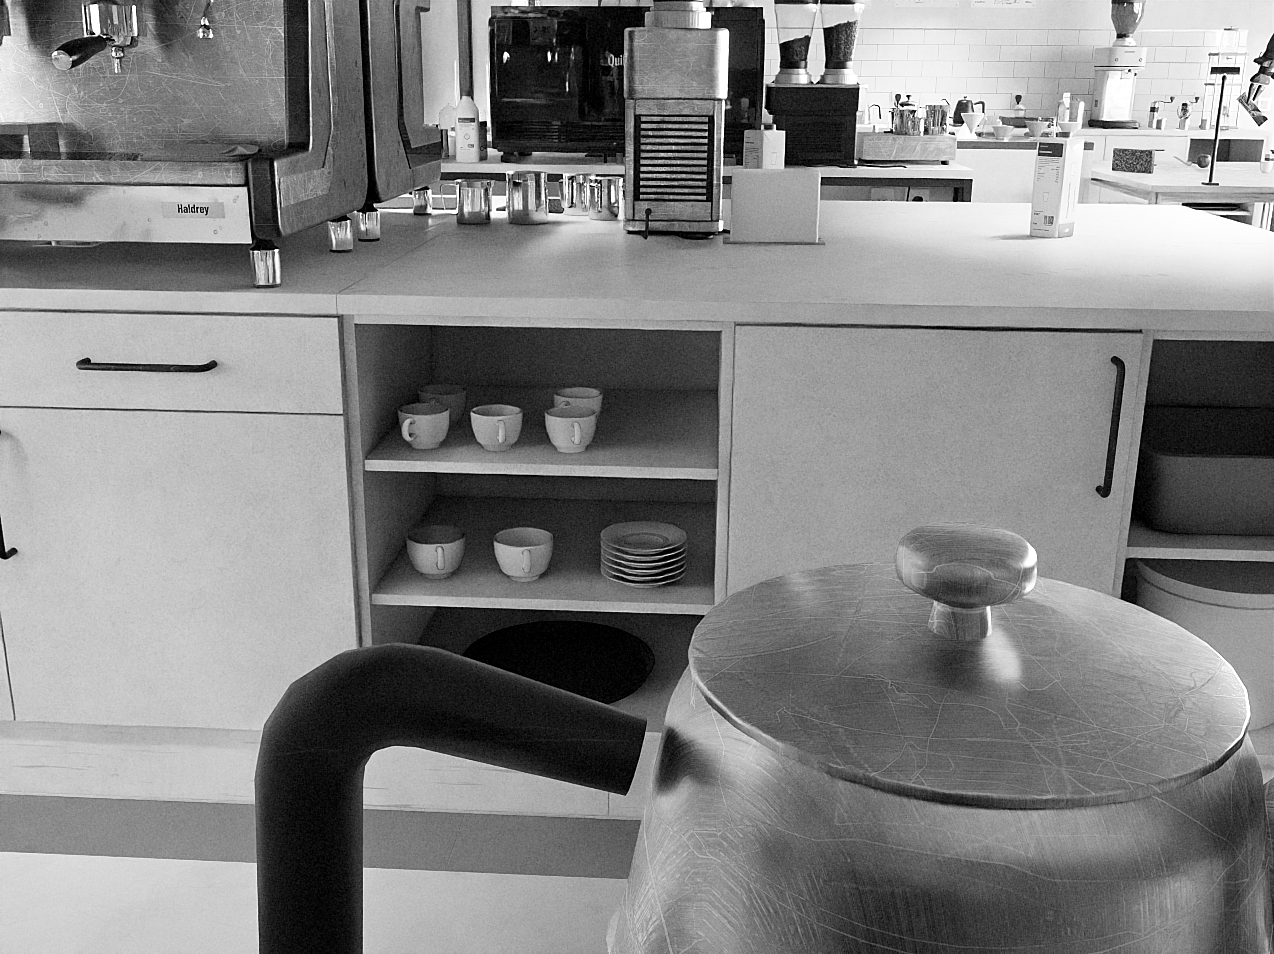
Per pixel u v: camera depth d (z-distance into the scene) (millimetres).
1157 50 8744
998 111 8920
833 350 1969
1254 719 2207
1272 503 2085
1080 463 1995
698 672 247
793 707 230
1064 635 252
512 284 2090
